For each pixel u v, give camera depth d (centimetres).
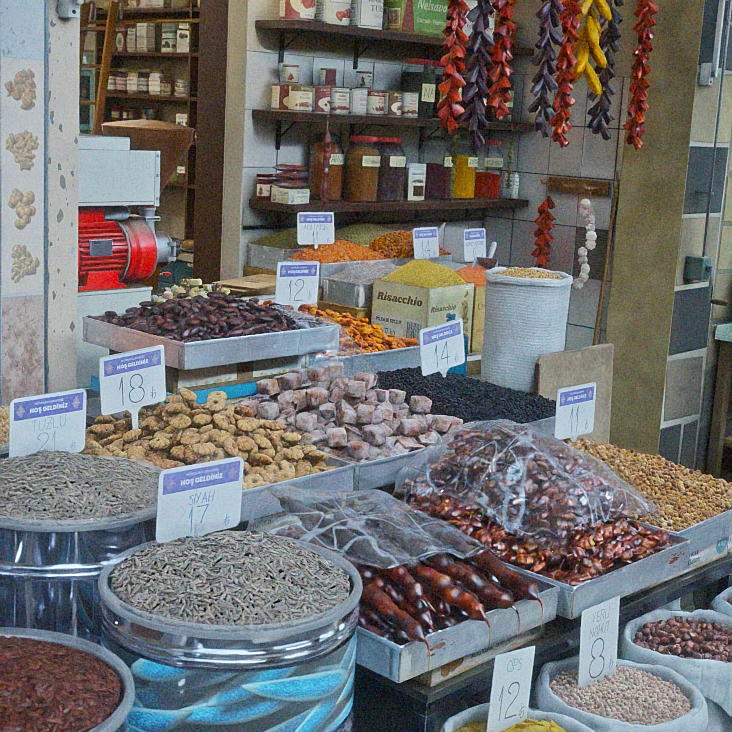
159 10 816.6
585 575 253.9
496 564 245.7
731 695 267.0
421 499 283.4
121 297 382.3
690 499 302.5
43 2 328.4
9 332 338.3
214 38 559.4
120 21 828.7
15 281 336.9
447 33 477.7
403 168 581.5
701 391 631.5
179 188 852.6
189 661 189.0
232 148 549.7
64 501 224.1
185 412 288.3
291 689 193.3
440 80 601.8
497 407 337.7
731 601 307.1
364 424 307.0
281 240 547.9
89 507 225.4
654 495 298.8
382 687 238.1
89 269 377.1
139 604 196.0
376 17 560.1
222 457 271.8
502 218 665.0
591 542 257.5
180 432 277.1
